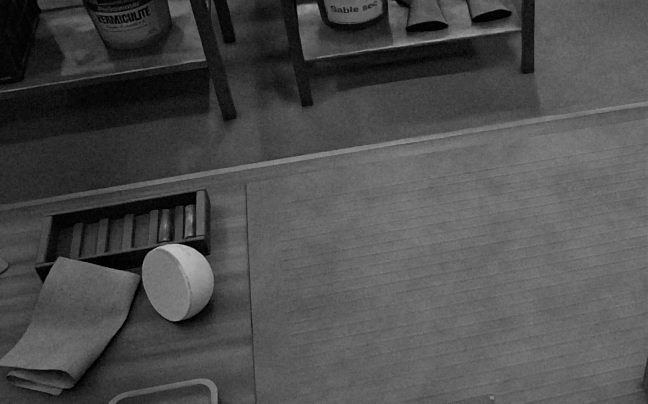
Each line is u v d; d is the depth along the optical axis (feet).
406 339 3.588
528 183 4.266
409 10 9.687
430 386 3.429
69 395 3.351
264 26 10.455
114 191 4.182
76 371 3.335
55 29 9.049
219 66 8.706
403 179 4.265
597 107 9.458
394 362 3.504
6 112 9.214
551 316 3.693
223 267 3.856
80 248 3.868
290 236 3.978
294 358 3.501
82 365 3.370
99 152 8.775
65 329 3.548
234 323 3.637
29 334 3.492
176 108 9.307
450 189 4.223
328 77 9.741
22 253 3.877
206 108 9.315
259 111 9.293
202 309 3.684
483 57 10.065
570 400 3.401
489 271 3.862
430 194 4.196
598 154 4.429
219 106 9.343
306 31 9.434
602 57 10.120
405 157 4.379
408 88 9.623
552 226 4.065
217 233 4.001
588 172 4.332
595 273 3.868
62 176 8.507
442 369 3.488
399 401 3.373
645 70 9.961
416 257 3.907
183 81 9.652
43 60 8.643
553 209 4.144
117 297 3.629
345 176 4.271
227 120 9.176
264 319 3.637
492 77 9.796
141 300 3.707
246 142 8.930
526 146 4.459
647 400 3.408
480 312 3.698
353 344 3.561
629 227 4.070
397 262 3.885
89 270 3.655
